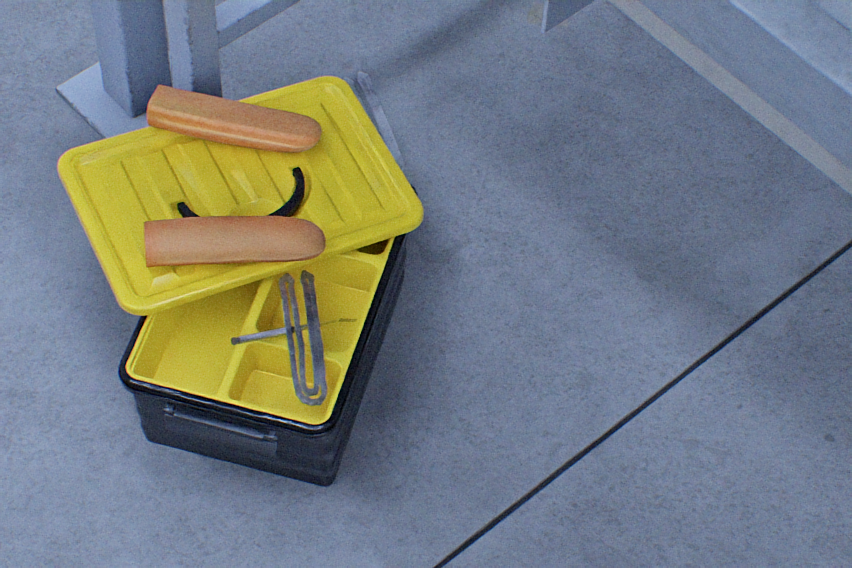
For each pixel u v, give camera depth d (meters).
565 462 2.072
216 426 1.930
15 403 2.090
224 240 1.971
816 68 1.223
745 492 2.058
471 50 2.405
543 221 2.256
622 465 2.071
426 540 2.012
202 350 2.025
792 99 1.258
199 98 2.090
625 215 2.265
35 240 2.215
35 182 2.263
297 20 2.424
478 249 2.229
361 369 2.036
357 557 1.998
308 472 2.022
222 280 1.978
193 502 2.028
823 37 1.236
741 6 1.249
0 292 2.172
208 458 2.059
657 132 2.339
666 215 2.267
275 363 1.995
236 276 1.982
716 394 2.127
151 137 2.102
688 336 2.170
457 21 2.432
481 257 2.223
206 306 2.057
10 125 2.311
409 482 2.051
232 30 2.163
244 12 2.162
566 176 2.296
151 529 2.008
